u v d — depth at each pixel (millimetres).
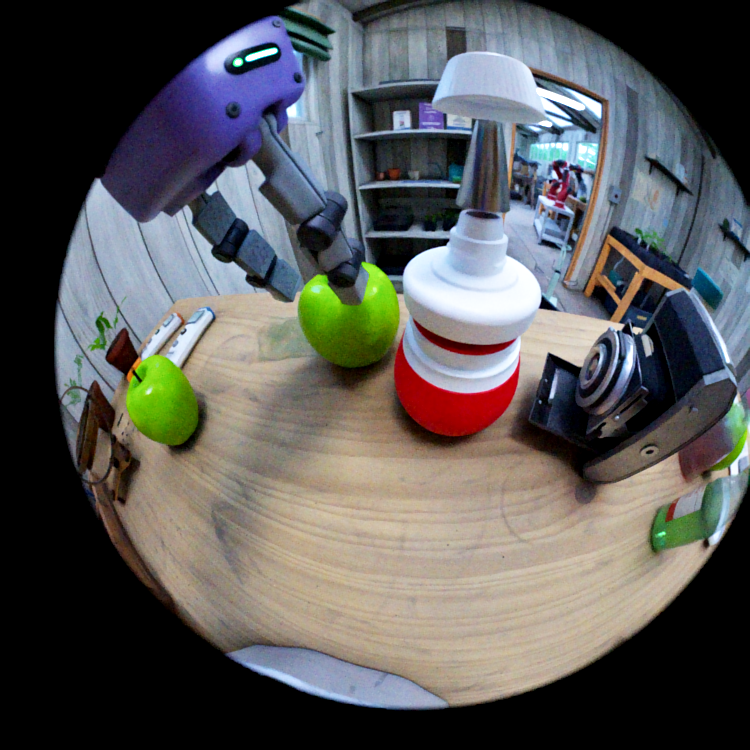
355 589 70
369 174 1290
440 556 87
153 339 181
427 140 1171
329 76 488
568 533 83
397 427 144
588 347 189
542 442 130
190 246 332
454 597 67
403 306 232
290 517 97
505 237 68
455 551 88
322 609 55
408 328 106
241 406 149
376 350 150
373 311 131
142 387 72
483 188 52
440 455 130
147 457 89
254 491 104
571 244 2905
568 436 102
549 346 191
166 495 74
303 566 76
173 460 100
